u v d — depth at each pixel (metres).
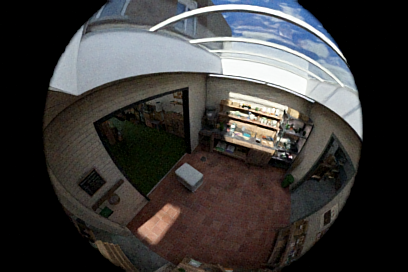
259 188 2.209
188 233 1.300
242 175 2.653
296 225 0.577
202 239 1.186
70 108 0.322
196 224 1.505
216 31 3.972
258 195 2.028
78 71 0.145
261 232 1.123
